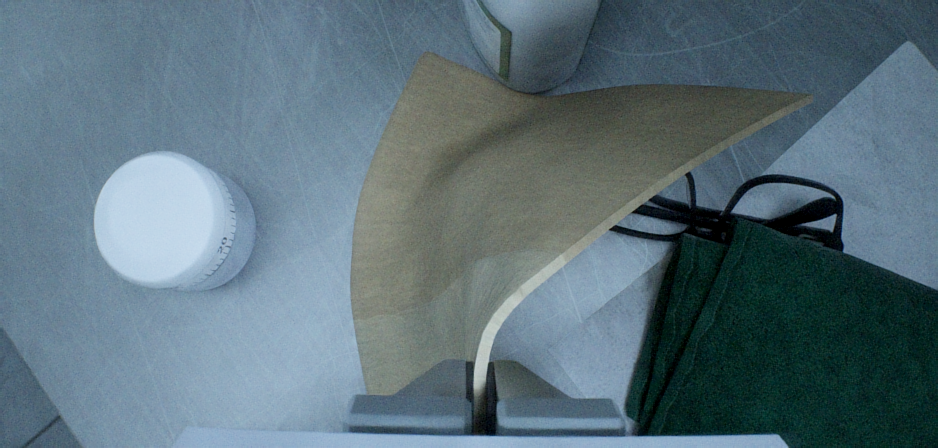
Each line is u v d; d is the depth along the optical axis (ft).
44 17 1.329
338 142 1.297
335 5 1.326
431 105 1.293
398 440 0.471
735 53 1.312
